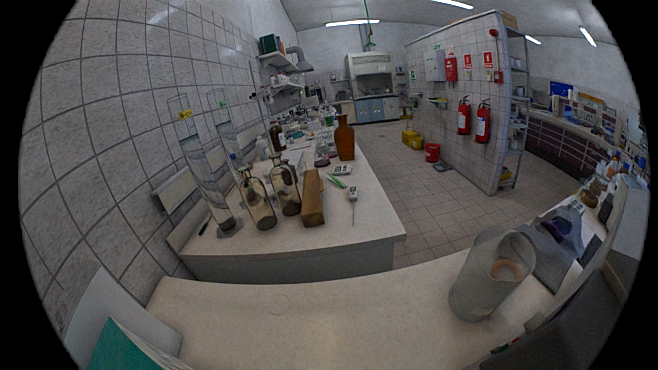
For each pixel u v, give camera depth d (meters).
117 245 0.246
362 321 0.267
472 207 1.655
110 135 0.251
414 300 0.281
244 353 0.217
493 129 1.478
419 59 2.566
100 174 0.220
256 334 0.255
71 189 0.119
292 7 3.188
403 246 1.454
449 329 0.210
